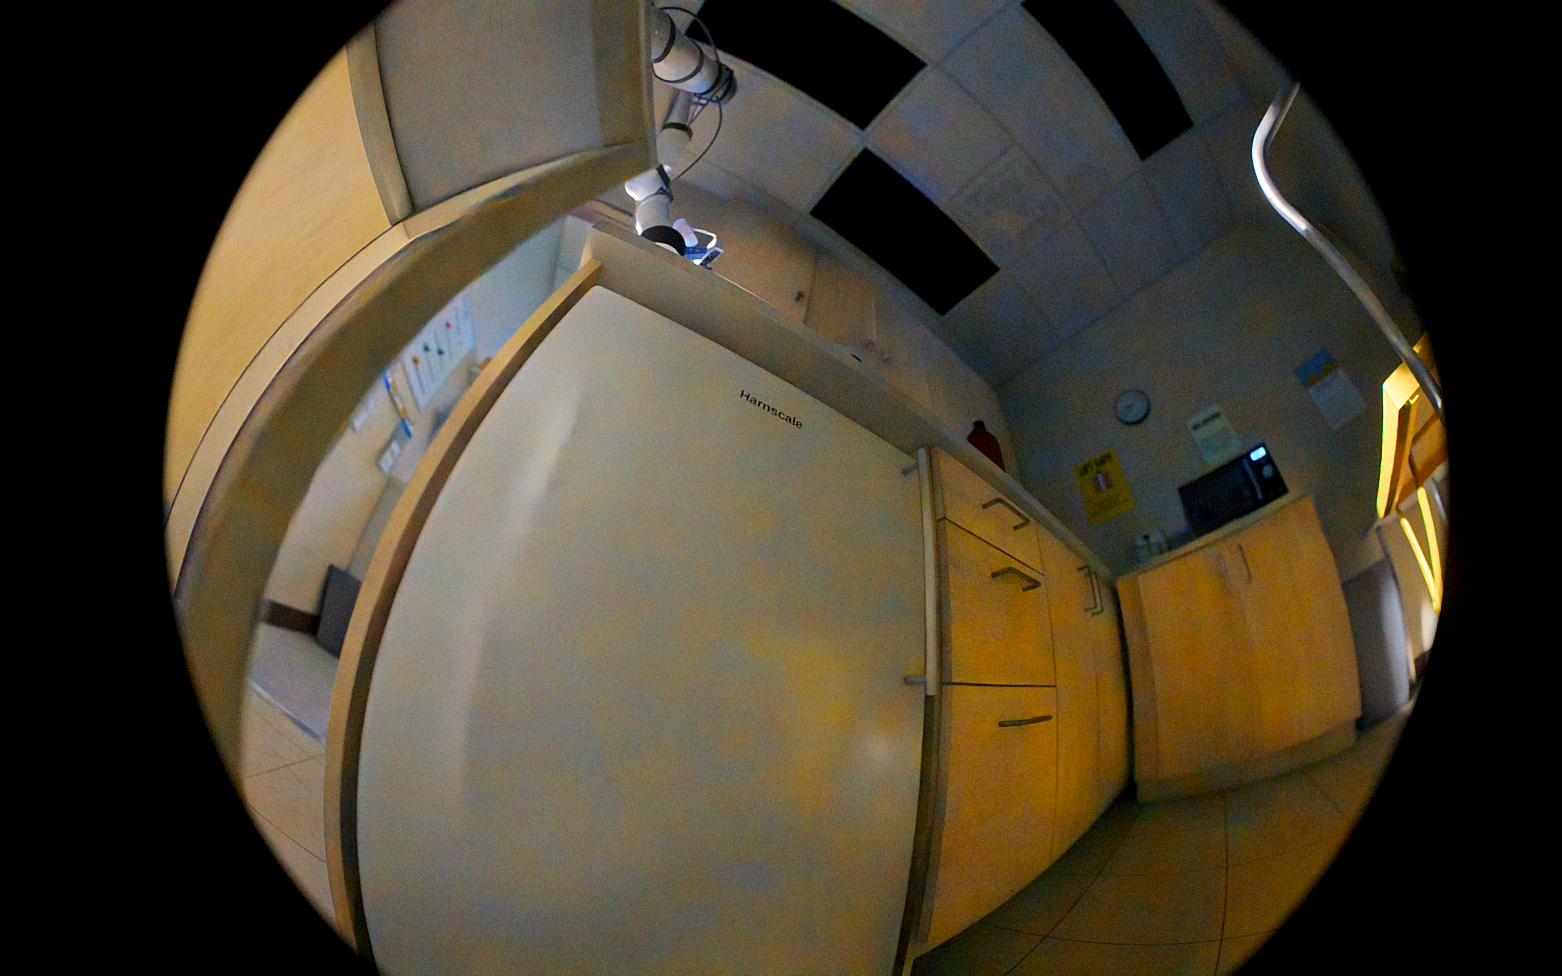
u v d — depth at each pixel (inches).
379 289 2.38
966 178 60.02
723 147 59.69
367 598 5.70
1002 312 88.00
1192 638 30.90
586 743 8.09
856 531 17.76
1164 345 61.08
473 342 61.26
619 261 15.65
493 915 3.42
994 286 82.05
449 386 59.52
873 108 49.98
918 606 18.22
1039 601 26.48
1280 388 32.89
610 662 9.59
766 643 12.85
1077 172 50.25
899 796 12.85
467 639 7.26
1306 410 27.07
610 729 8.69
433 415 56.94
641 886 6.54
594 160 5.88
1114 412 71.54
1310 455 26.13
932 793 14.24
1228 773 18.27
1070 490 77.31
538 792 6.56
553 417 11.34
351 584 30.41
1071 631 29.08
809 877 9.24
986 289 83.34
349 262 5.17
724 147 59.70
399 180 5.58
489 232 4.04
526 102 5.43
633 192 21.96
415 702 5.49
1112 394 73.02
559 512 10.41
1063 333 88.38
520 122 5.99
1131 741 34.01
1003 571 22.31
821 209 72.15
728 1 29.02
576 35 3.92
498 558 8.70
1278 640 19.15
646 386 14.16
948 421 55.29
